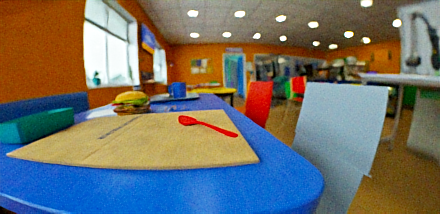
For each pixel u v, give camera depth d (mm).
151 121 327
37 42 603
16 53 456
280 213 86
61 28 805
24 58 521
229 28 4419
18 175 92
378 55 3929
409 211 446
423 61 726
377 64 4058
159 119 343
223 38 5553
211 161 149
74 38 983
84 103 1117
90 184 108
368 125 276
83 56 1145
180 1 2592
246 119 327
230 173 134
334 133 400
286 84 2728
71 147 176
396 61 3215
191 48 6141
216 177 129
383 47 3627
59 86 867
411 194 548
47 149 160
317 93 497
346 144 344
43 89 707
